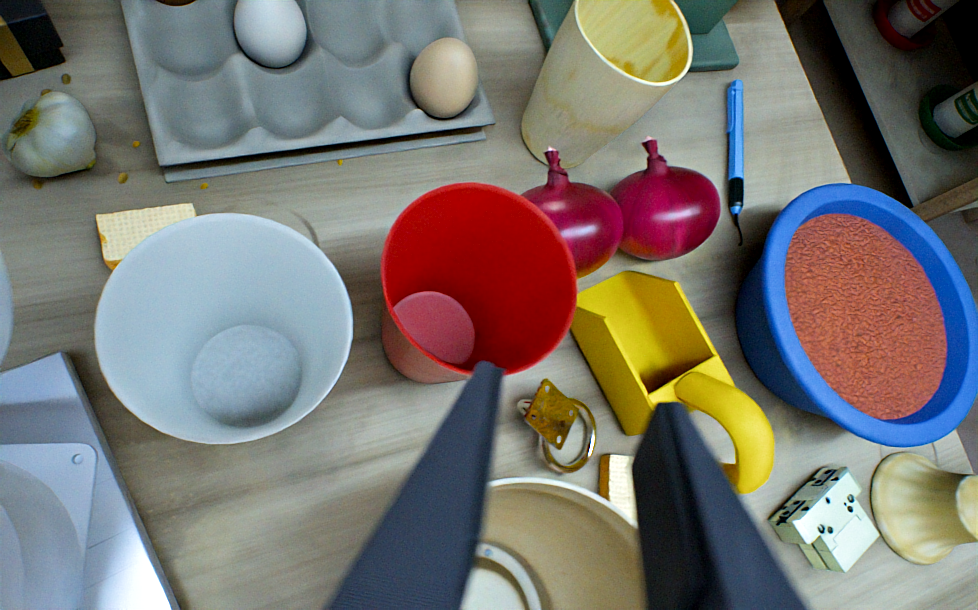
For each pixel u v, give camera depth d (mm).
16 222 341
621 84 353
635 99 363
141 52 364
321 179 402
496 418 86
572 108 387
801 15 1912
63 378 317
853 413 386
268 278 306
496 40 475
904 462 470
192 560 323
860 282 425
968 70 1988
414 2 440
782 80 561
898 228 454
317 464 354
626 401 391
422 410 381
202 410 339
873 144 1854
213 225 259
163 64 376
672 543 77
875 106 1662
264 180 390
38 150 320
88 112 369
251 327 361
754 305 427
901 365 421
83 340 336
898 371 419
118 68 382
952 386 425
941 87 1712
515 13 488
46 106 328
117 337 246
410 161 425
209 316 330
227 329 356
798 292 412
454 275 379
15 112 357
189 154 356
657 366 436
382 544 62
